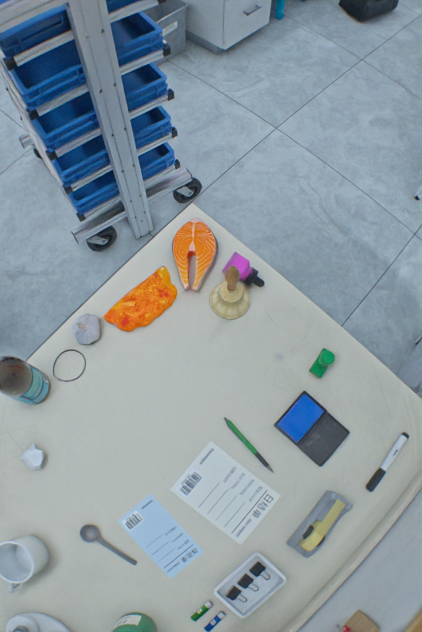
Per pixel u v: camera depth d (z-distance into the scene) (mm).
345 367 891
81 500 821
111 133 1233
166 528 804
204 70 2152
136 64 1095
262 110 2064
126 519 810
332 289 1791
